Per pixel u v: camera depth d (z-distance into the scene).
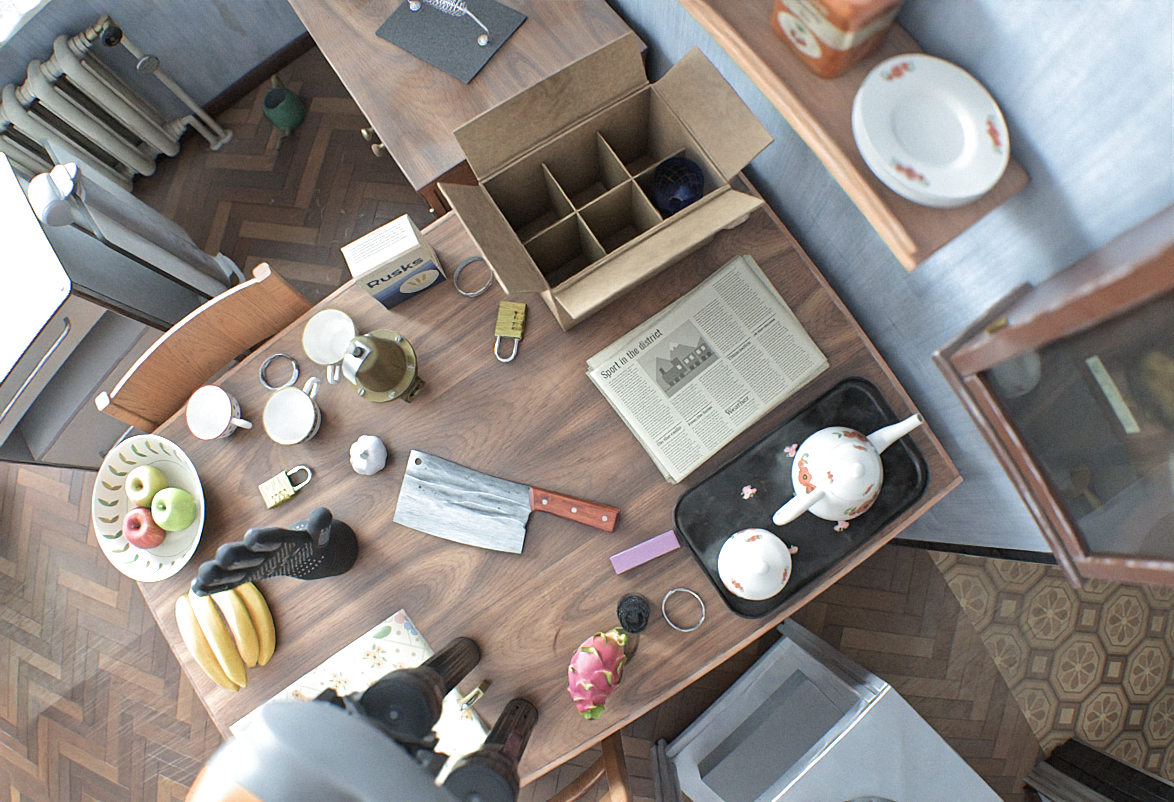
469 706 0.983
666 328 1.066
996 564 1.700
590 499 1.062
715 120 0.886
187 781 1.778
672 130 0.954
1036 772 1.577
